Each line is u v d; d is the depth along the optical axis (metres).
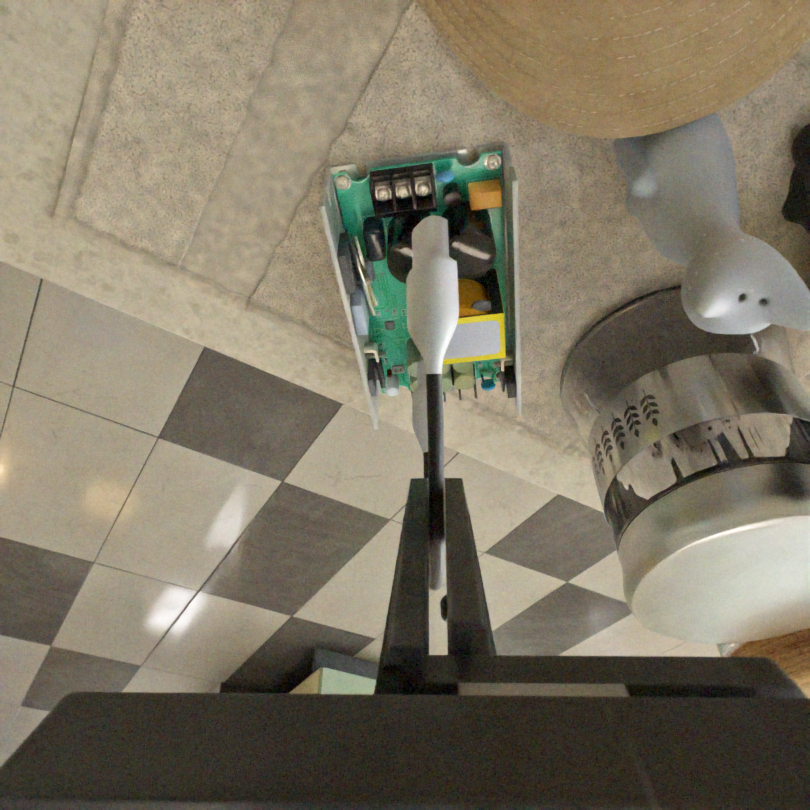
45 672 2.400
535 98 0.247
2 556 1.850
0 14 0.242
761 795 0.066
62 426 1.474
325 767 0.071
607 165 0.281
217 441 1.513
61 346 1.310
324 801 0.066
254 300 0.330
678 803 0.065
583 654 2.317
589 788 0.067
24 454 1.541
